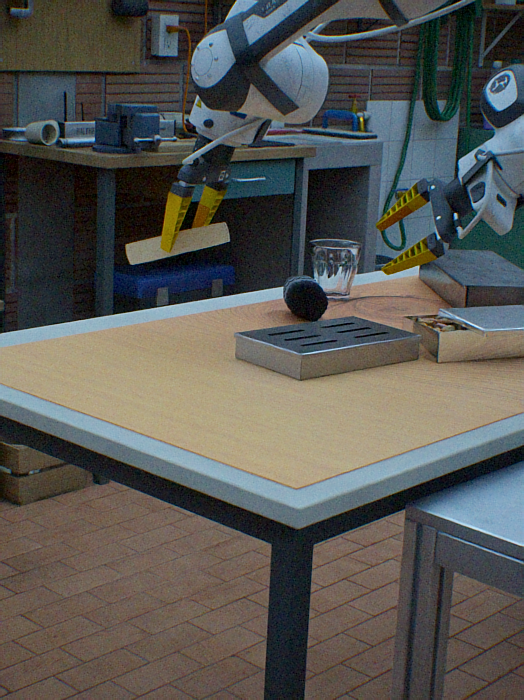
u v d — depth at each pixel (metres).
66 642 2.498
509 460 1.466
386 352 1.645
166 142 3.379
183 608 2.670
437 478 1.361
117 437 1.317
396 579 2.864
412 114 4.798
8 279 3.622
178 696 2.316
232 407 1.434
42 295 3.723
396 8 1.407
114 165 3.145
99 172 3.183
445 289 2.067
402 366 1.649
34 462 3.195
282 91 1.511
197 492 1.280
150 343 1.707
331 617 2.660
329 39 1.567
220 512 1.261
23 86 3.530
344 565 2.926
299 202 3.723
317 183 4.189
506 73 1.744
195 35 3.960
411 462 1.283
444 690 2.382
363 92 4.613
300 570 1.207
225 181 1.749
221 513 1.261
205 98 1.512
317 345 1.595
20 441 1.475
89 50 3.651
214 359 1.640
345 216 4.129
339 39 1.564
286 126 4.348
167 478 1.263
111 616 2.618
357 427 1.383
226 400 1.461
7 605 2.644
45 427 1.388
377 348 1.632
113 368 1.574
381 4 1.399
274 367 1.592
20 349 1.644
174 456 1.267
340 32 4.456
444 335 1.666
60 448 1.425
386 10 1.405
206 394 1.481
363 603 2.734
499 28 5.166
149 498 3.286
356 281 2.218
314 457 1.278
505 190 1.715
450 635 2.604
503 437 1.387
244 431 1.350
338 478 1.226
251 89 1.496
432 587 1.288
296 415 1.416
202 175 1.647
